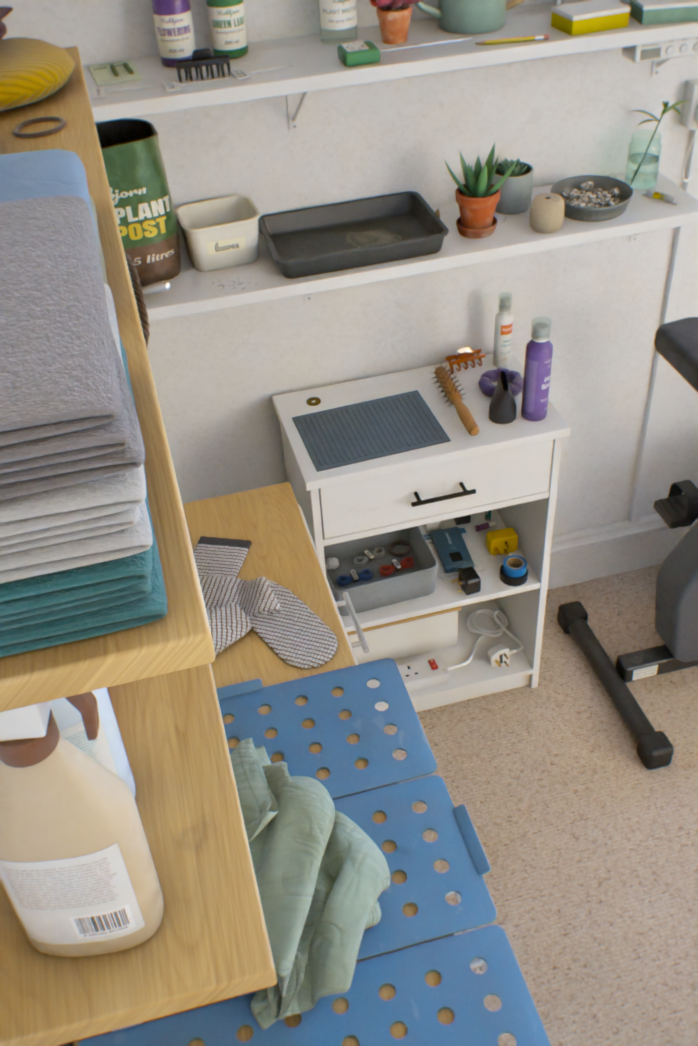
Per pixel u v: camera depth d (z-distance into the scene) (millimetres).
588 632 2519
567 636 2587
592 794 2233
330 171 1886
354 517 1988
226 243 1785
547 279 2147
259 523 1652
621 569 2738
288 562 1577
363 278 1787
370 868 1080
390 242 1772
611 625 2607
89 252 516
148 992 661
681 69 1938
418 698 2382
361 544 2336
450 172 1794
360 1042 1024
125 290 734
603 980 1924
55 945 670
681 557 2244
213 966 672
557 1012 1884
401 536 2357
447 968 1077
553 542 2620
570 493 2546
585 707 2413
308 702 1358
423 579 2189
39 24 1619
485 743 2350
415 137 1888
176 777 787
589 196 1925
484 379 2075
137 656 466
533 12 1755
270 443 2221
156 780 786
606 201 1877
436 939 1106
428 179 1944
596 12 1629
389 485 1961
